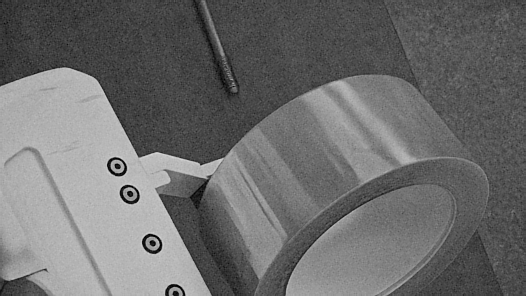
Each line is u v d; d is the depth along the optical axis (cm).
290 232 43.0
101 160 45.0
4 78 66.9
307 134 44.2
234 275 45.8
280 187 43.7
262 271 43.8
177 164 47.6
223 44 67.2
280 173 43.9
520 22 153.3
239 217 44.8
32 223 42.7
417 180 44.7
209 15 67.0
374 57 66.9
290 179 43.6
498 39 152.8
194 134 66.0
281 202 43.5
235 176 45.1
